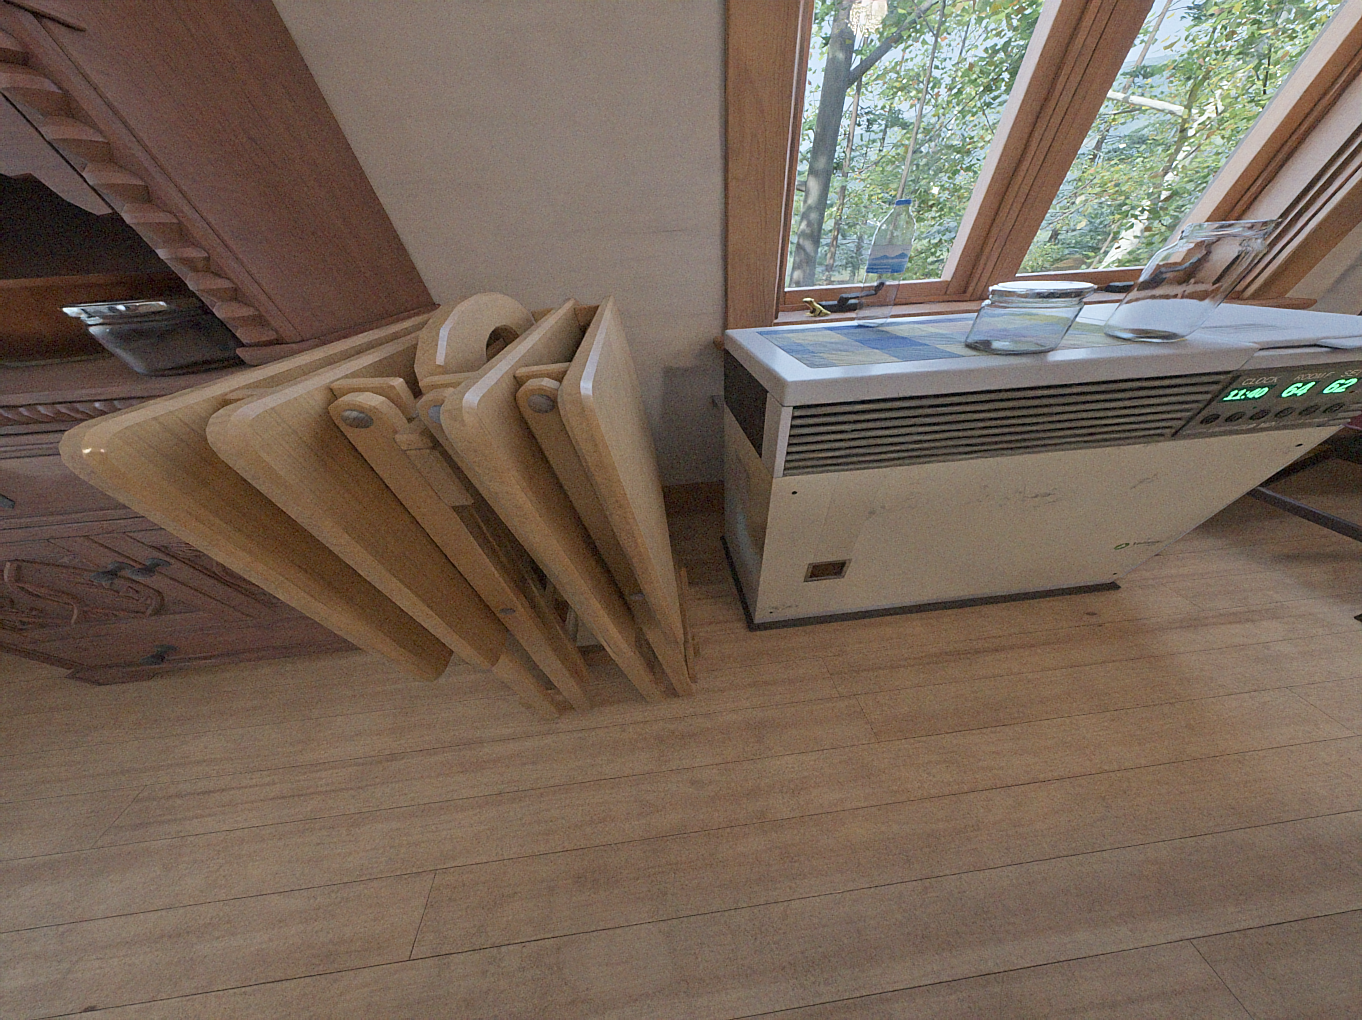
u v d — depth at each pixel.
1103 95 0.647
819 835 0.512
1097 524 0.638
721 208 0.612
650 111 0.524
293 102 0.422
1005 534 0.630
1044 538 0.653
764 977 0.415
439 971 0.429
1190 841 0.490
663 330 0.744
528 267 0.643
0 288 0.360
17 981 0.437
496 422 0.191
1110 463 0.522
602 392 0.218
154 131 0.288
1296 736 0.583
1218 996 0.392
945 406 0.425
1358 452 0.956
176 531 0.191
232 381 0.219
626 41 0.476
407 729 0.652
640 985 0.414
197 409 0.198
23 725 0.689
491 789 0.573
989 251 0.798
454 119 0.509
